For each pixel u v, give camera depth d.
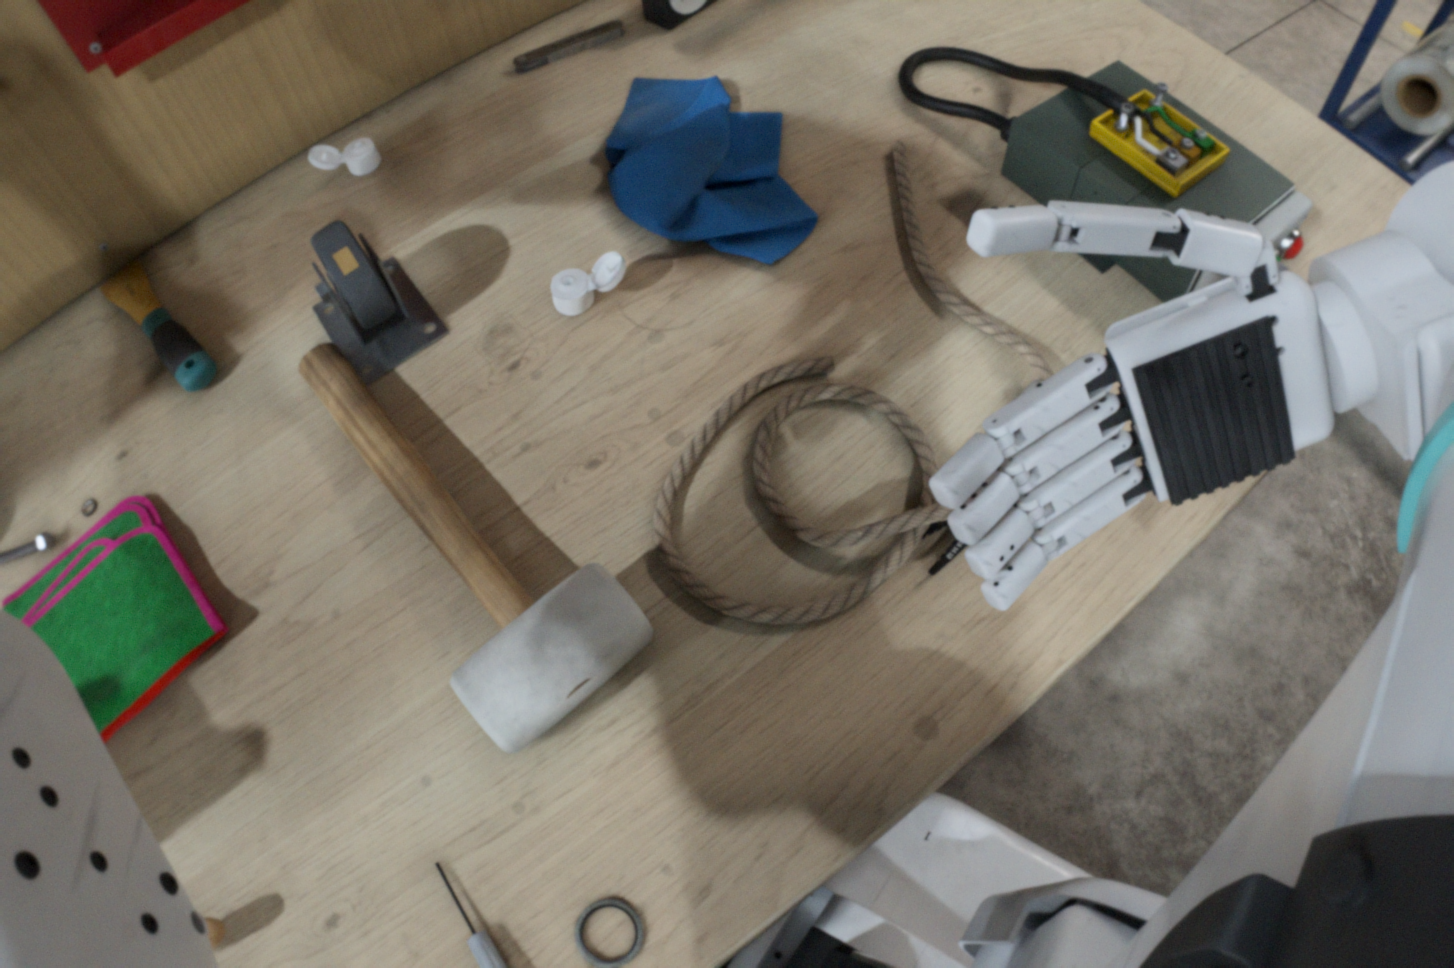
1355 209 0.656
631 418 0.594
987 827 0.949
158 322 0.643
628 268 0.654
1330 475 1.532
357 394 0.584
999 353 0.602
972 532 0.354
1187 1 2.226
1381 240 0.315
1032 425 0.350
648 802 0.480
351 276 0.568
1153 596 1.450
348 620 0.538
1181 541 0.532
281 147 0.728
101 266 0.684
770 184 0.684
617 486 0.571
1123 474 0.382
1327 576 1.442
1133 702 1.370
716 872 0.461
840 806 0.474
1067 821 1.294
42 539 0.561
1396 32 2.169
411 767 0.494
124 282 0.681
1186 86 0.730
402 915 0.456
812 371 0.595
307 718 0.510
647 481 0.571
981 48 0.758
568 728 0.501
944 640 0.513
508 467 0.582
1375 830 0.080
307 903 0.459
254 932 0.452
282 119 0.710
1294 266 0.629
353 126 0.758
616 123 0.718
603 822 0.476
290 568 0.557
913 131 0.708
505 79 0.771
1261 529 1.492
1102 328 0.608
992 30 0.771
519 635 0.471
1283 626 1.408
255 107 0.685
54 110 0.570
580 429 0.592
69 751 0.219
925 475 0.551
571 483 0.574
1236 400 0.339
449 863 0.469
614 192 0.676
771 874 0.459
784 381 0.600
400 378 0.621
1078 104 0.640
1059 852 1.274
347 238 0.569
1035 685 0.498
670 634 0.524
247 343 0.647
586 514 0.563
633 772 0.488
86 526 0.581
